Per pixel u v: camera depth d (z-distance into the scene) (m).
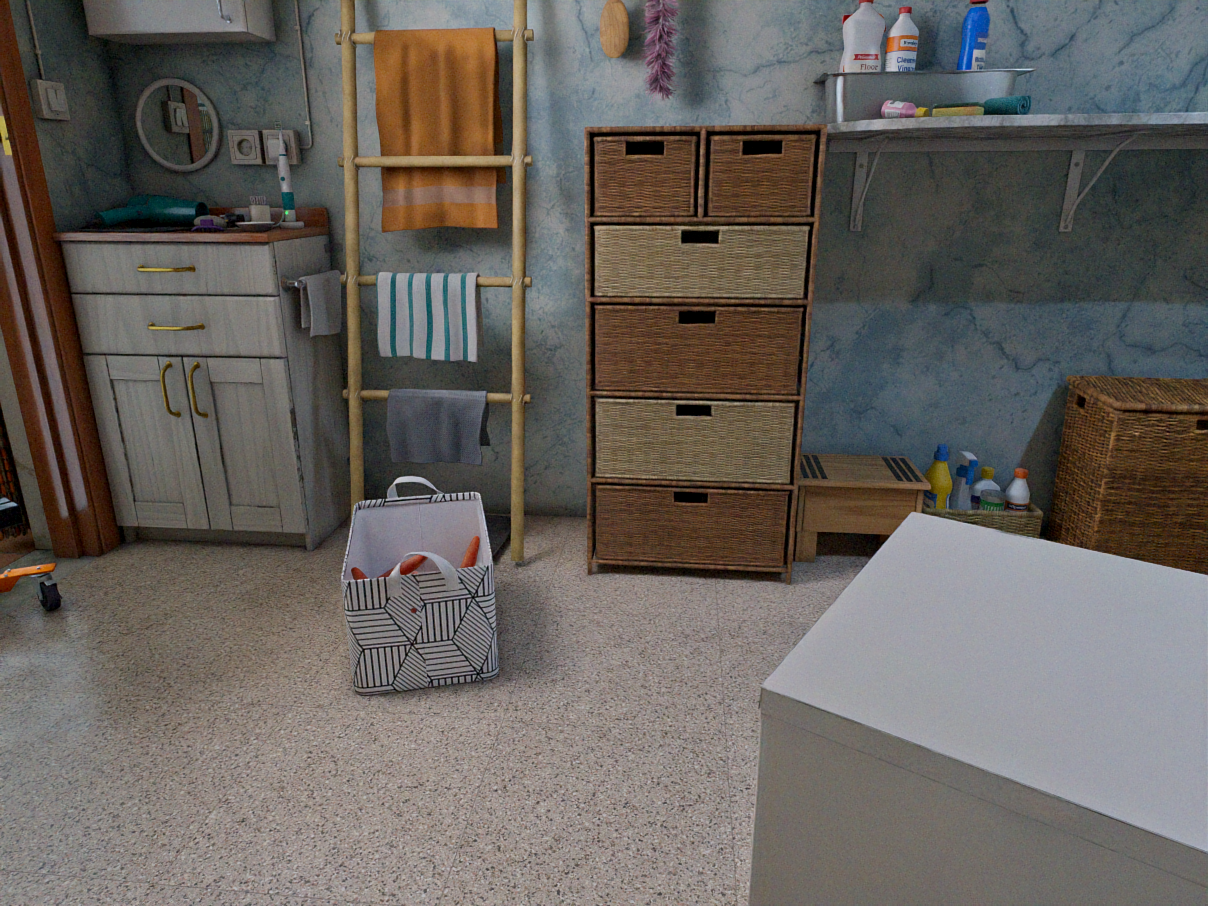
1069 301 2.013
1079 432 1.974
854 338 2.098
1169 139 1.877
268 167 2.125
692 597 1.880
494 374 2.234
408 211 2.002
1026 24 1.840
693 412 2.002
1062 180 1.931
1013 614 0.553
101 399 2.029
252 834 1.196
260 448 2.031
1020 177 1.939
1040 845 0.401
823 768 0.464
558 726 1.432
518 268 1.930
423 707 1.485
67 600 1.876
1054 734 0.433
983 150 1.926
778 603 1.852
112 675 1.587
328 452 2.201
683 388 1.822
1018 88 1.881
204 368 1.972
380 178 2.102
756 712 1.469
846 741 0.449
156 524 2.126
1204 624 0.541
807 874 0.491
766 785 0.492
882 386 2.128
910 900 0.453
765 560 1.930
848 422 2.168
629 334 1.797
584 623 1.769
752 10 1.890
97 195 2.056
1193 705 0.457
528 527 2.269
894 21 1.866
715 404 1.824
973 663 0.497
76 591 1.917
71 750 1.376
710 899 1.085
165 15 1.893
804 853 0.488
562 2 1.929
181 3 1.881
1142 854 0.372
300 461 2.045
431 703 1.497
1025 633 0.530
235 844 1.178
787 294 1.733
